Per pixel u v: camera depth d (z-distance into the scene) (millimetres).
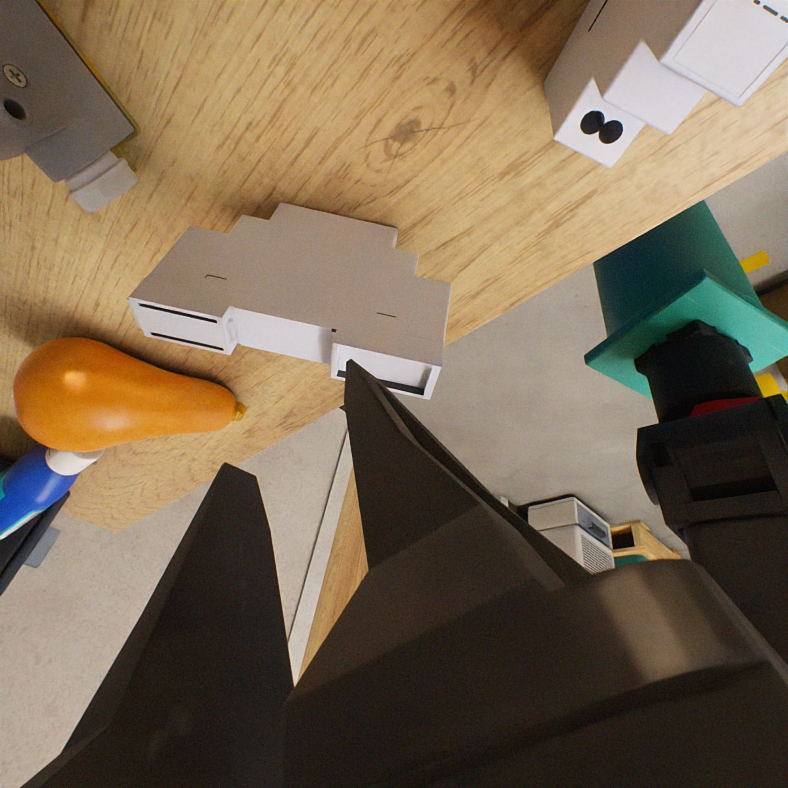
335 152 163
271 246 162
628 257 364
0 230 221
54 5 142
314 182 173
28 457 367
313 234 170
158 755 74
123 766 70
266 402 298
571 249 176
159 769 73
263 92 151
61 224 211
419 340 143
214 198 186
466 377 1593
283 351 153
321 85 147
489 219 172
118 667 82
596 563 1959
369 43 136
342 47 138
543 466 1953
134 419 255
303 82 147
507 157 154
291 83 148
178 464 401
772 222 1011
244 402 302
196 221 196
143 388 257
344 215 181
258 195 181
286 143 163
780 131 135
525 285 192
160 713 77
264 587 105
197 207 191
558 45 128
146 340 268
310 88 148
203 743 80
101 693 80
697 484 241
